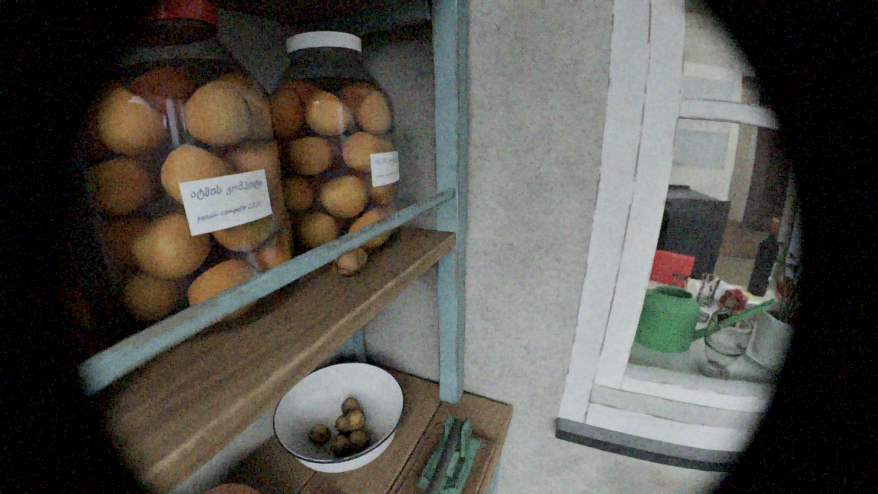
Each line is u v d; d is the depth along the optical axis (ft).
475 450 1.527
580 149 1.328
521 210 1.522
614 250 1.404
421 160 1.654
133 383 0.586
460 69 1.282
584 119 1.282
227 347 0.716
